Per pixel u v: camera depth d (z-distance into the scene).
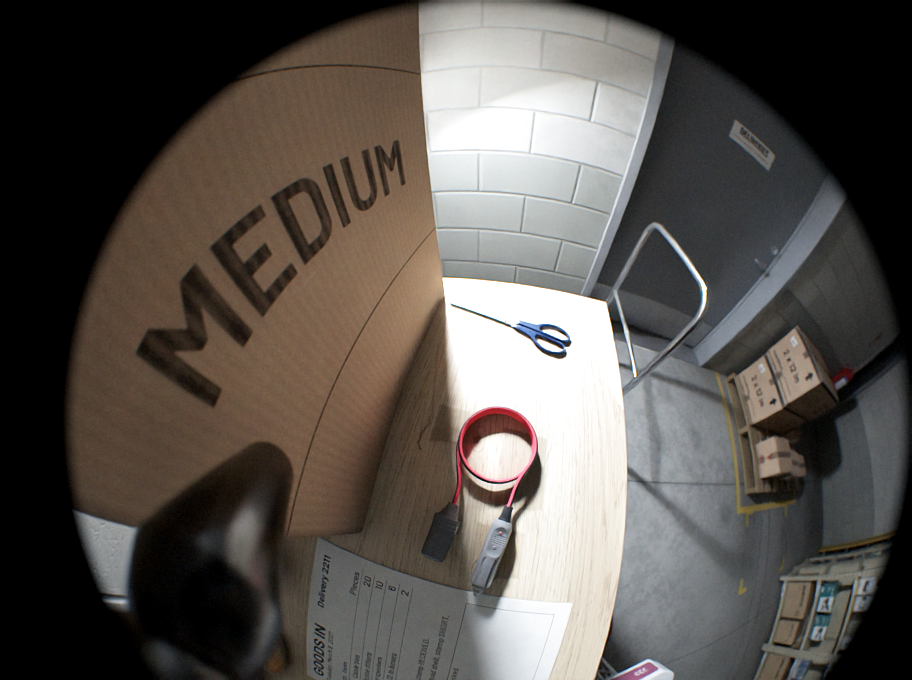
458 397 0.267
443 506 0.224
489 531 0.204
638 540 0.997
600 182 0.587
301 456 0.120
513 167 0.608
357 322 0.153
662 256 0.925
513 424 0.257
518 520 0.221
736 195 0.359
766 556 0.831
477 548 0.210
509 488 0.233
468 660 0.162
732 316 1.014
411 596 0.187
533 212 0.801
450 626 0.177
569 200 0.708
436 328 0.304
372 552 0.203
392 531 0.213
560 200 0.718
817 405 0.575
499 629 0.177
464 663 0.160
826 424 1.004
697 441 1.200
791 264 0.373
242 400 0.071
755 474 0.983
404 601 0.185
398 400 0.261
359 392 0.179
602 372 0.286
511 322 0.306
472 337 0.299
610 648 0.770
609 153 0.450
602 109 0.274
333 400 0.146
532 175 0.631
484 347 0.293
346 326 0.141
